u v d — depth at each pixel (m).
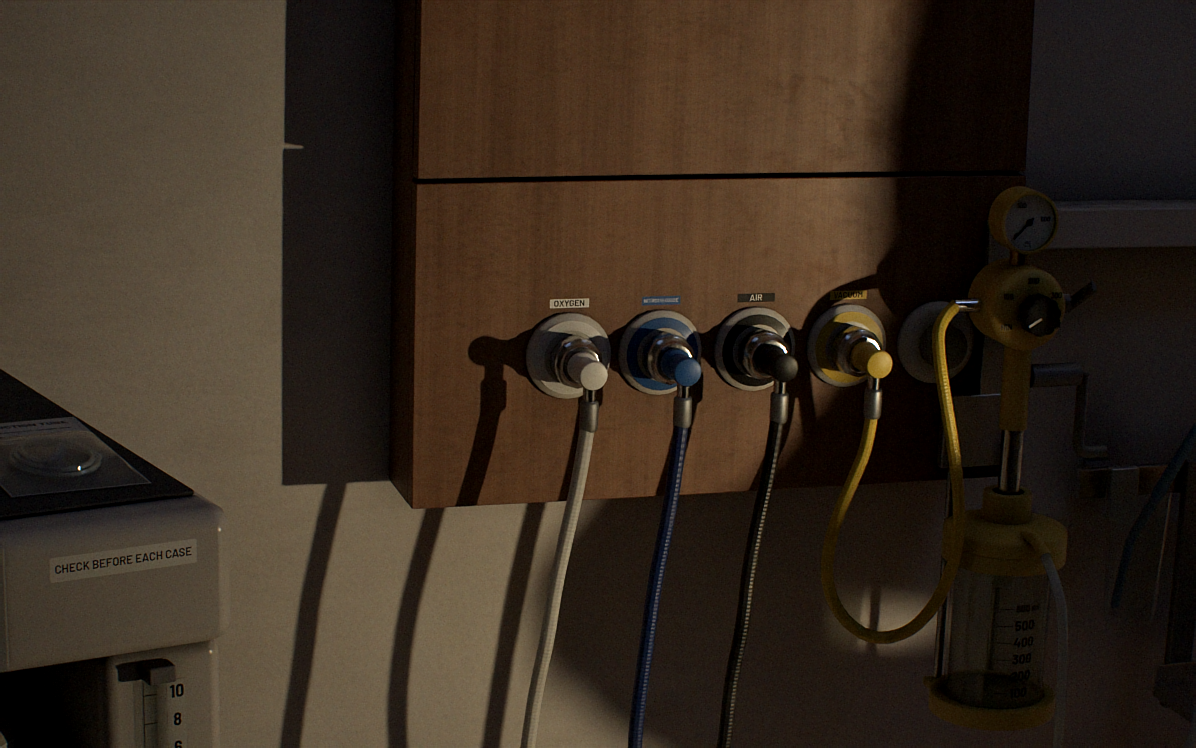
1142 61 2.456
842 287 2.309
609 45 2.193
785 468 2.335
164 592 1.583
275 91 2.219
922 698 2.550
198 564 1.592
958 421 2.362
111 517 1.568
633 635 2.441
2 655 1.526
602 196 2.223
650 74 2.210
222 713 2.339
